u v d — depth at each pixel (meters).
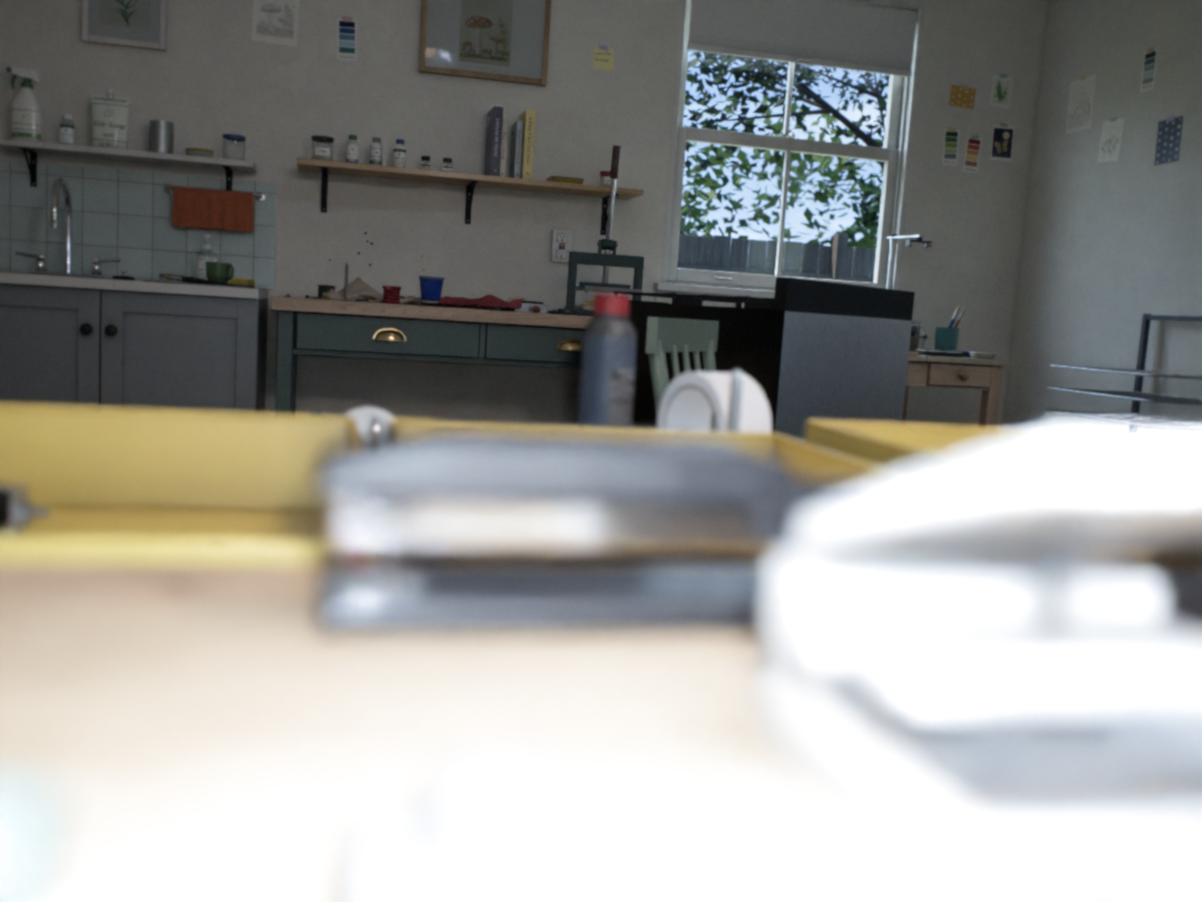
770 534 0.286
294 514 0.781
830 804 0.183
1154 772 0.161
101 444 0.760
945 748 0.165
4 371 3.278
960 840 0.149
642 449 0.275
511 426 0.824
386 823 0.140
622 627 0.271
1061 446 0.138
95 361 3.325
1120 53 4.051
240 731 0.197
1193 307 3.668
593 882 0.153
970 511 0.162
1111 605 0.207
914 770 0.161
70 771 0.177
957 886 0.150
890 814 0.168
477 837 0.126
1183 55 3.749
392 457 0.261
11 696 0.207
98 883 0.145
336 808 0.170
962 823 0.149
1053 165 4.408
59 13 3.657
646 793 0.182
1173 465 0.141
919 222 4.472
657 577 0.299
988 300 4.591
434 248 4.040
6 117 3.662
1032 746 0.168
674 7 4.127
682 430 0.857
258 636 0.252
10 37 3.633
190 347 3.389
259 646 0.245
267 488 0.789
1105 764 0.162
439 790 0.140
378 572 0.282
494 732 0.204
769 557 0.431
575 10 4.044
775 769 0.196
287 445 0.789
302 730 0.199
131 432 0.763
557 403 4.224
